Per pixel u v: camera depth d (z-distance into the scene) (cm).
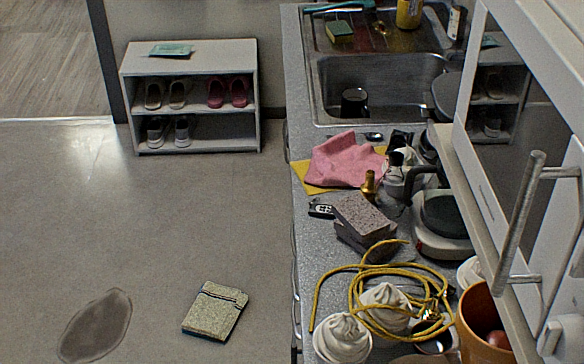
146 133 307.4
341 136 147.2
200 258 246.9
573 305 52.5
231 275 239.7
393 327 100.9
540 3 61.8
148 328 220.6
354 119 159.0
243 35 294.2
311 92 169.3
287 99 167.4
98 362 209.9
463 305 98.5
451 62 136.4
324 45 192.5
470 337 91.9
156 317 224.4
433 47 190.5
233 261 245.4
